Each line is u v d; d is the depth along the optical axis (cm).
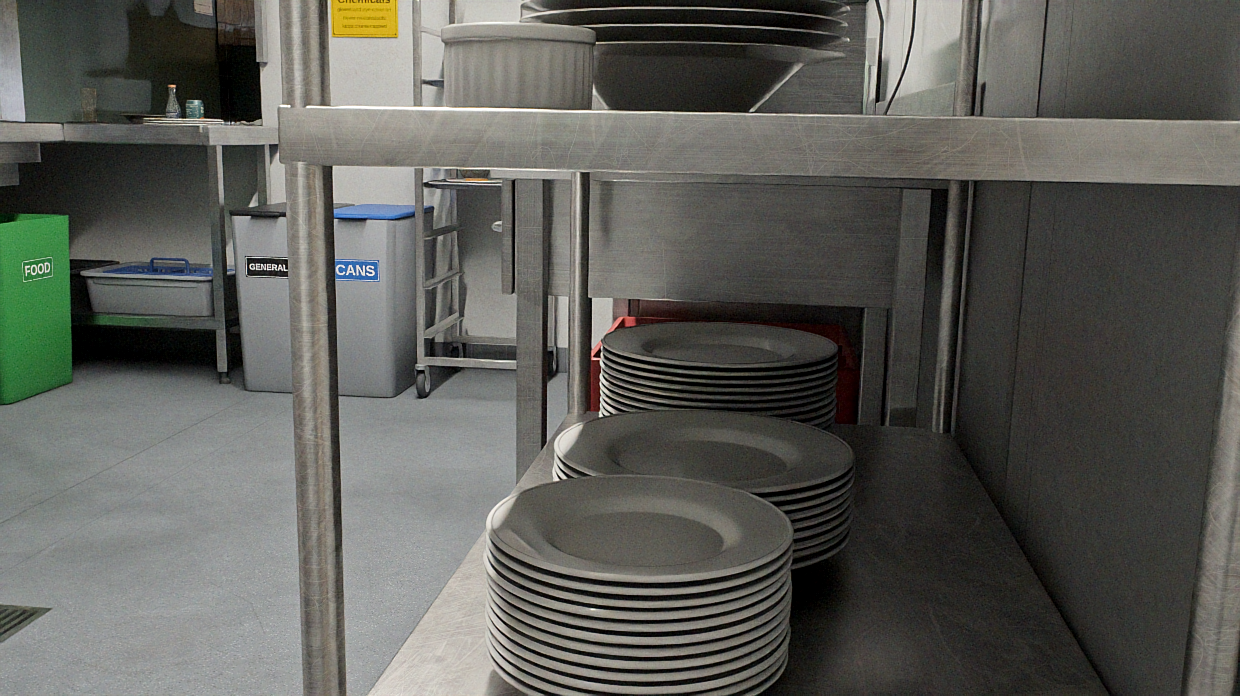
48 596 228.8
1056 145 53.8
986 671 81.3
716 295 158.6
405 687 77.4
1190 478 67.5
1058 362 98.3
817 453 103.6
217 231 407.2
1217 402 56.1
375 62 435.8
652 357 120.9
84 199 461.7
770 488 91.5
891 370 153.5
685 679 70.3
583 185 146.7
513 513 80.2
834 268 155.8
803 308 262.0
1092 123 53.4
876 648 84.6
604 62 79.1
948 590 95.6
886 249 154.4
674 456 106.0
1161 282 73.8
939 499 119.6
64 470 311.3
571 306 150.0
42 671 197.6
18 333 383.1
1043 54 108.6
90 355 464.4
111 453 328.0
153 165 455.2
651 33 75.3
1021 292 113.0
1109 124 53.3
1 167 385.3
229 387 412.7
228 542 260.1
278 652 206.4
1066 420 95.0
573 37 63.9
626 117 56.2
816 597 93.7
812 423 123.0
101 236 463.7
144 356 464.4
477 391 413.7
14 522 270.4
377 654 206.3
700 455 106.5
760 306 263.2
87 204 461.9
